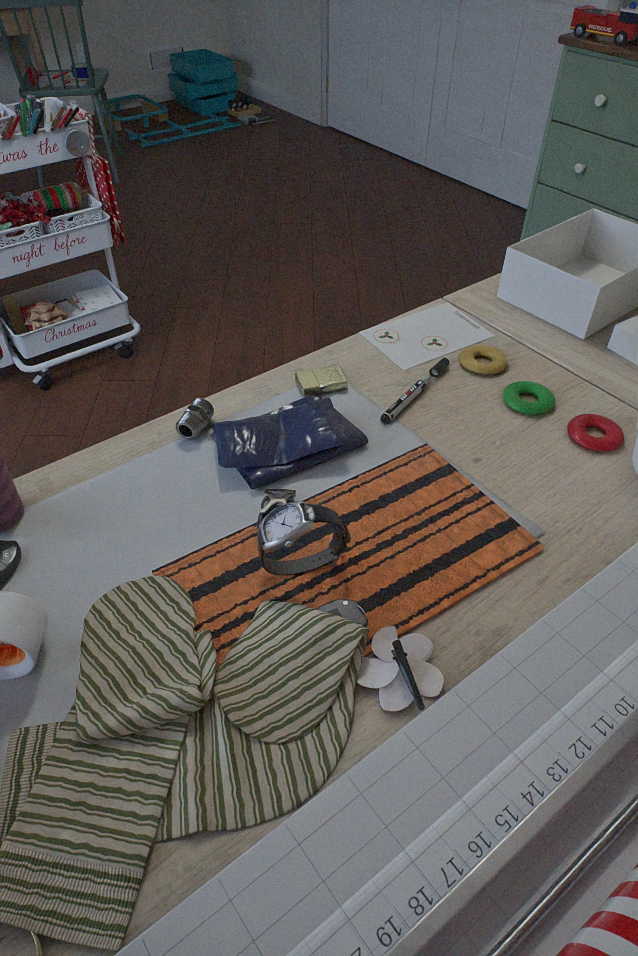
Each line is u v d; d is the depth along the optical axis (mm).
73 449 2052
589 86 2347
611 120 2336
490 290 964
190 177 3651
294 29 4127
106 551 614
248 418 718
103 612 564
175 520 642
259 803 454
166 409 2194
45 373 2229
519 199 3335
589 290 833
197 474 687
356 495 661
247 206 3373
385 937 382
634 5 2171
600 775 448
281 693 504
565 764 453
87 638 545
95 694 497
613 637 525
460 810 432
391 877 404
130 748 478
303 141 4074
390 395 784
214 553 607
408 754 458
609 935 295
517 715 479
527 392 783
